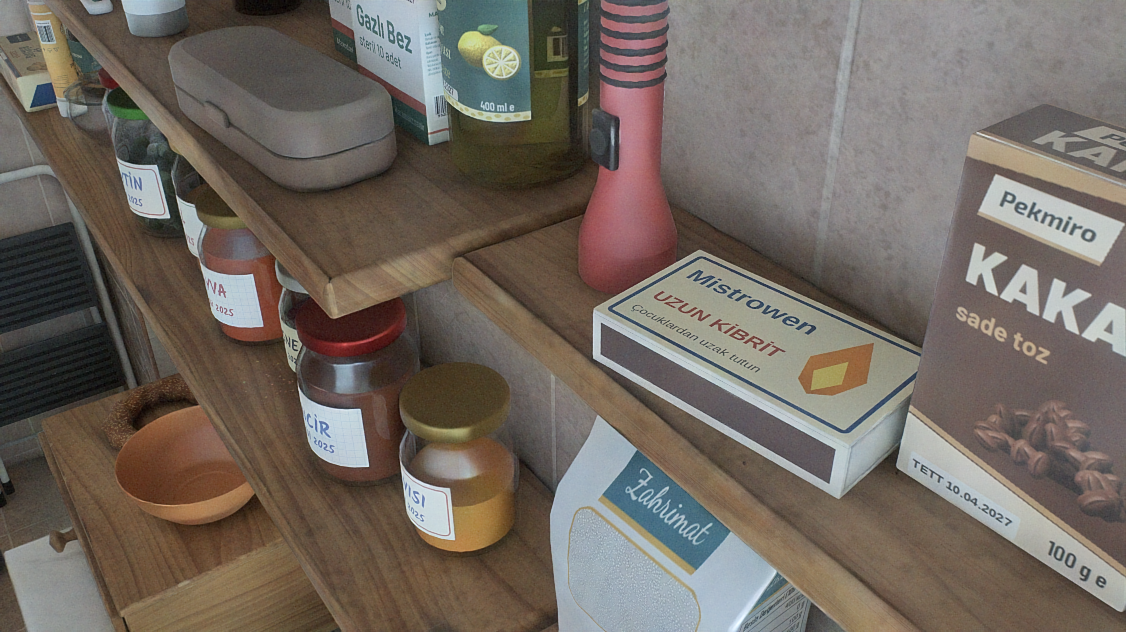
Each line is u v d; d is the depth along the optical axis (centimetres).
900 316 39.3
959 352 29.2
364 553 66.8
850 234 40.1
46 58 125.5
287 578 114.5
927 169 36.0
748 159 43.6
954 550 29.8
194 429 119.8
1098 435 26.5
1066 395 26.8
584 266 42.1
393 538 67.9
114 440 121.9
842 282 41.3
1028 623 27.6
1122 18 28.8
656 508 47.6
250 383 82.3
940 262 36.8
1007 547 29.9
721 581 44.5
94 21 73.1
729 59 42.6
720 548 45.2
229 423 78.1
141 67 65.0
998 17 31.9
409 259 44.7
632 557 47.4
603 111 38.7
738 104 43.0
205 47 55.7
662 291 37.7
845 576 29.2
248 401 80.4
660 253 40.9
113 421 124.0
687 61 44.9
